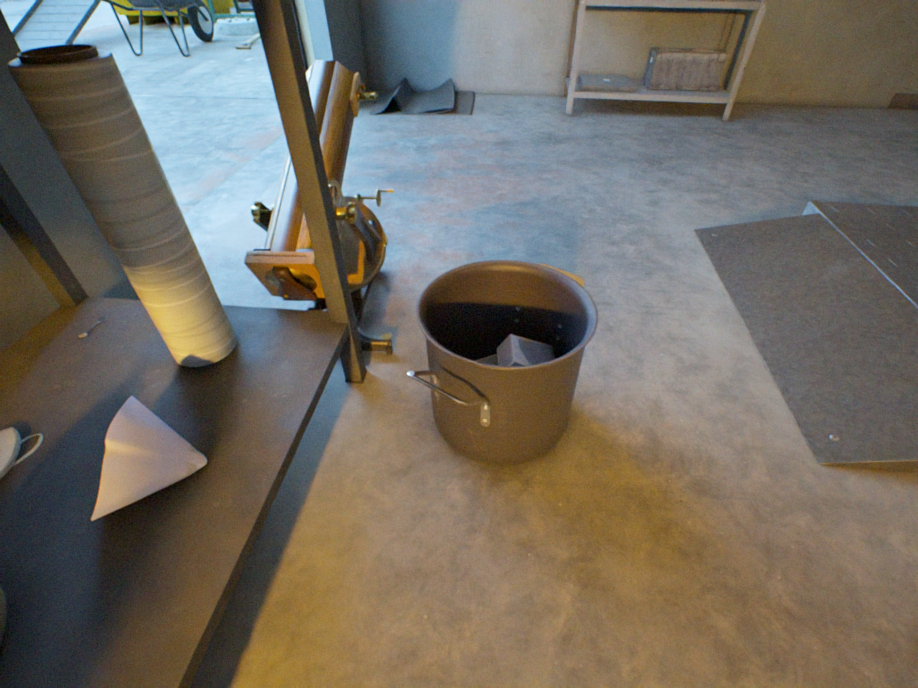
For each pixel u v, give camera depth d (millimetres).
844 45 2716
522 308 1013
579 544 812
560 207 1796
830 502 875
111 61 586
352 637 701
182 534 631
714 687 659
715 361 1160
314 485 893
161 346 914
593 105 2876
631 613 730
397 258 1508
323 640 698
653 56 2637
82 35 4758
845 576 774
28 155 972
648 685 660
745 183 1994
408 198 1846
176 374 857
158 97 2964
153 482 649
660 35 2766
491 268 956
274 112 2724
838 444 955
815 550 806
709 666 678
